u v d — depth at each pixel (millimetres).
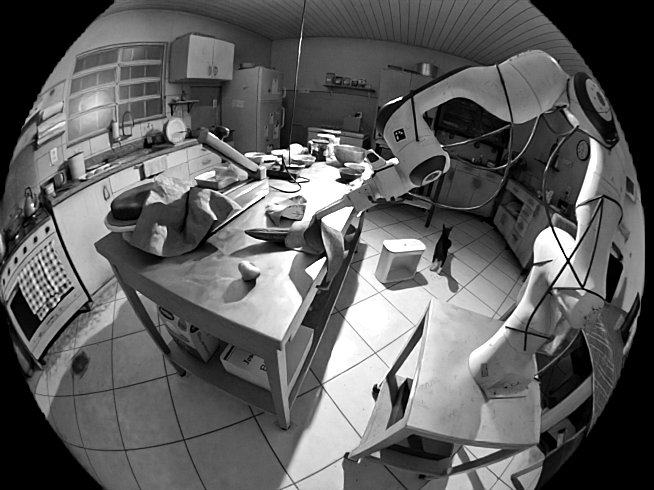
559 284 257
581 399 416
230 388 804
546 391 905
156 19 1042
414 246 1725
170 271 465
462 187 3031
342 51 2828
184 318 532
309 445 817
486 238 2737
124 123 1453
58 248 807
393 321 1495
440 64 2492
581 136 1212
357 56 2818
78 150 1065
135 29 912
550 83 164
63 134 836
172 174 1761
